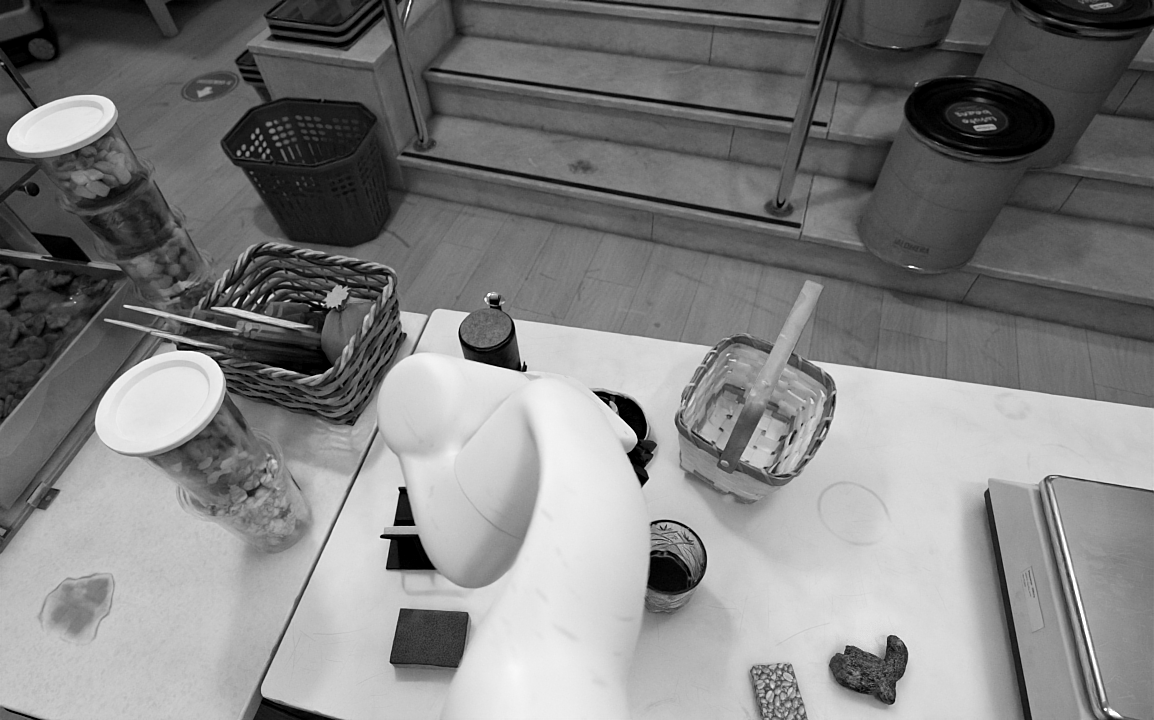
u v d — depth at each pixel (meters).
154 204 0.819
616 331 2.054
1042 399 0.858
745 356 0.832
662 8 2.231
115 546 0.819
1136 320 1.852
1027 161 1.598
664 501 0.805
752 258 2.187
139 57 3.449
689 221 2.164
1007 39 1.700
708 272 2.186
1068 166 1.856
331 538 0.805
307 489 0.850
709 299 2.111
